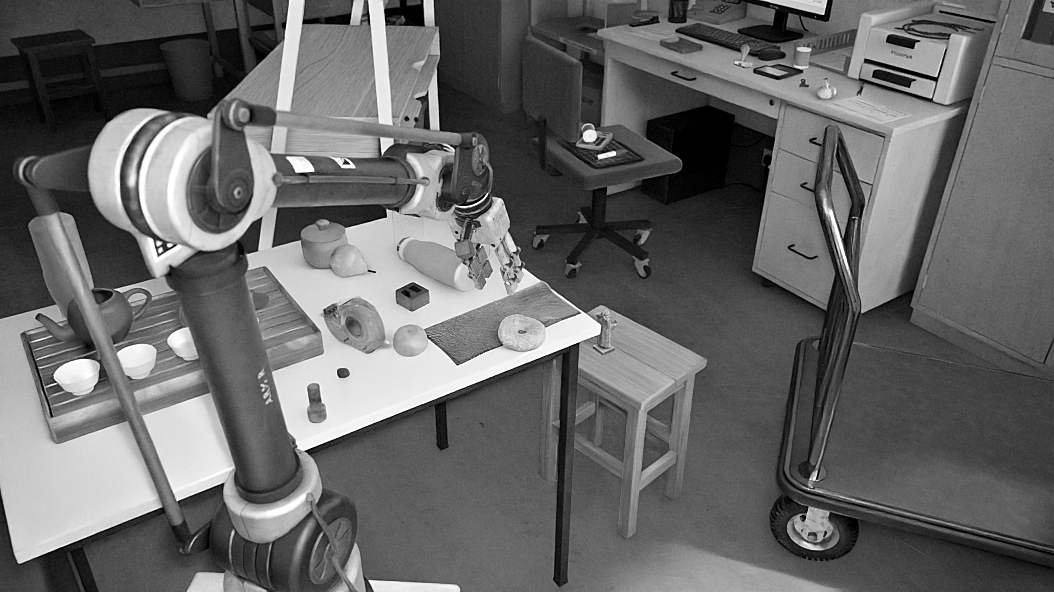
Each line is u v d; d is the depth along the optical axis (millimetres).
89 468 1267
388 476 2302
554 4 4707
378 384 1446
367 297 1691
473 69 4948
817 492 1861
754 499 2240
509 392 2623
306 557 986
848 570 2042
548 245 3463
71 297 1528
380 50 2501
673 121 3701
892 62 2742
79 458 1285
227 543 1007
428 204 1121
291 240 3483
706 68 3033
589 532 2135
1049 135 2412
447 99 5055
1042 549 1736
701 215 3716
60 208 3720
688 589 1988
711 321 2980
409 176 1077
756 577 2020
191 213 719
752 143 3926
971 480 1897
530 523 2159
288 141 2680
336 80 2954
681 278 3239
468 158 1136
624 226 3360
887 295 2970
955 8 2865
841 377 1756
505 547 2091
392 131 921
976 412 2102
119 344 1466
